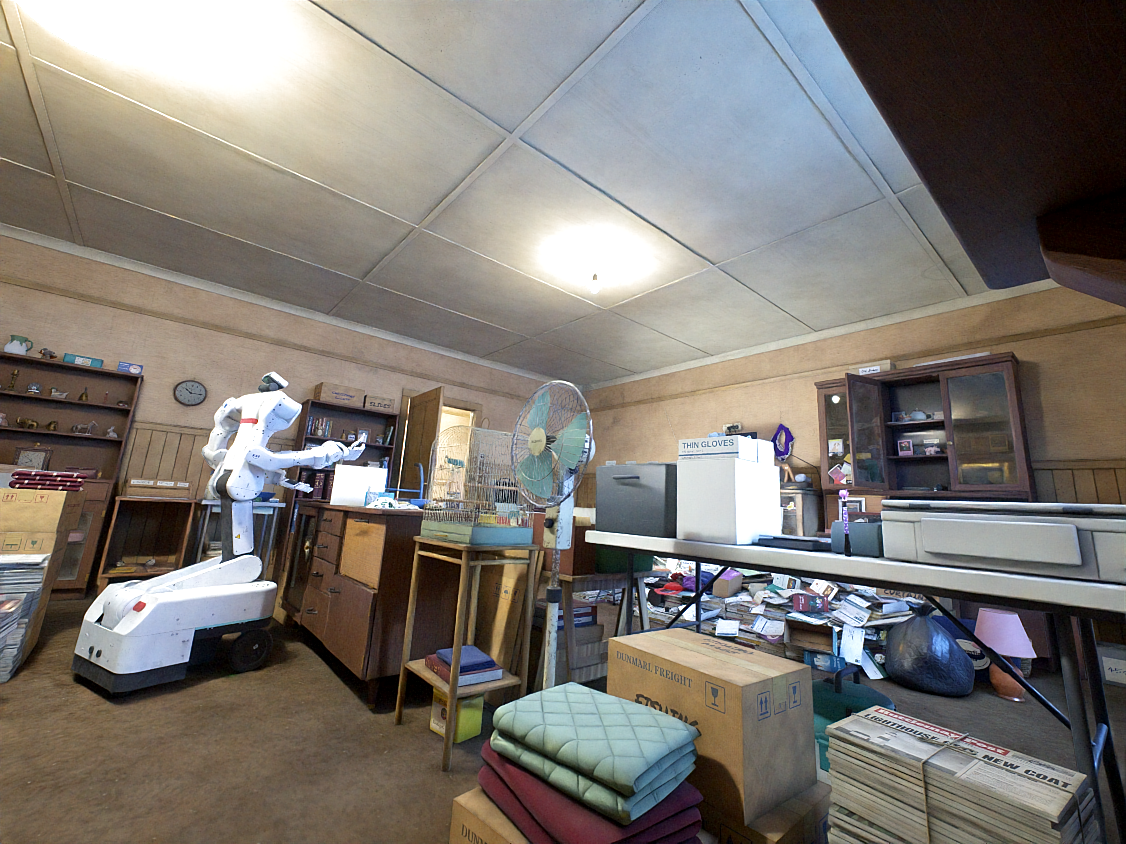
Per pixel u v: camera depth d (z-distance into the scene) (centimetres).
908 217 302.8
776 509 166.7
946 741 78.4
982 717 221.9
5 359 368.9
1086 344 348.5
